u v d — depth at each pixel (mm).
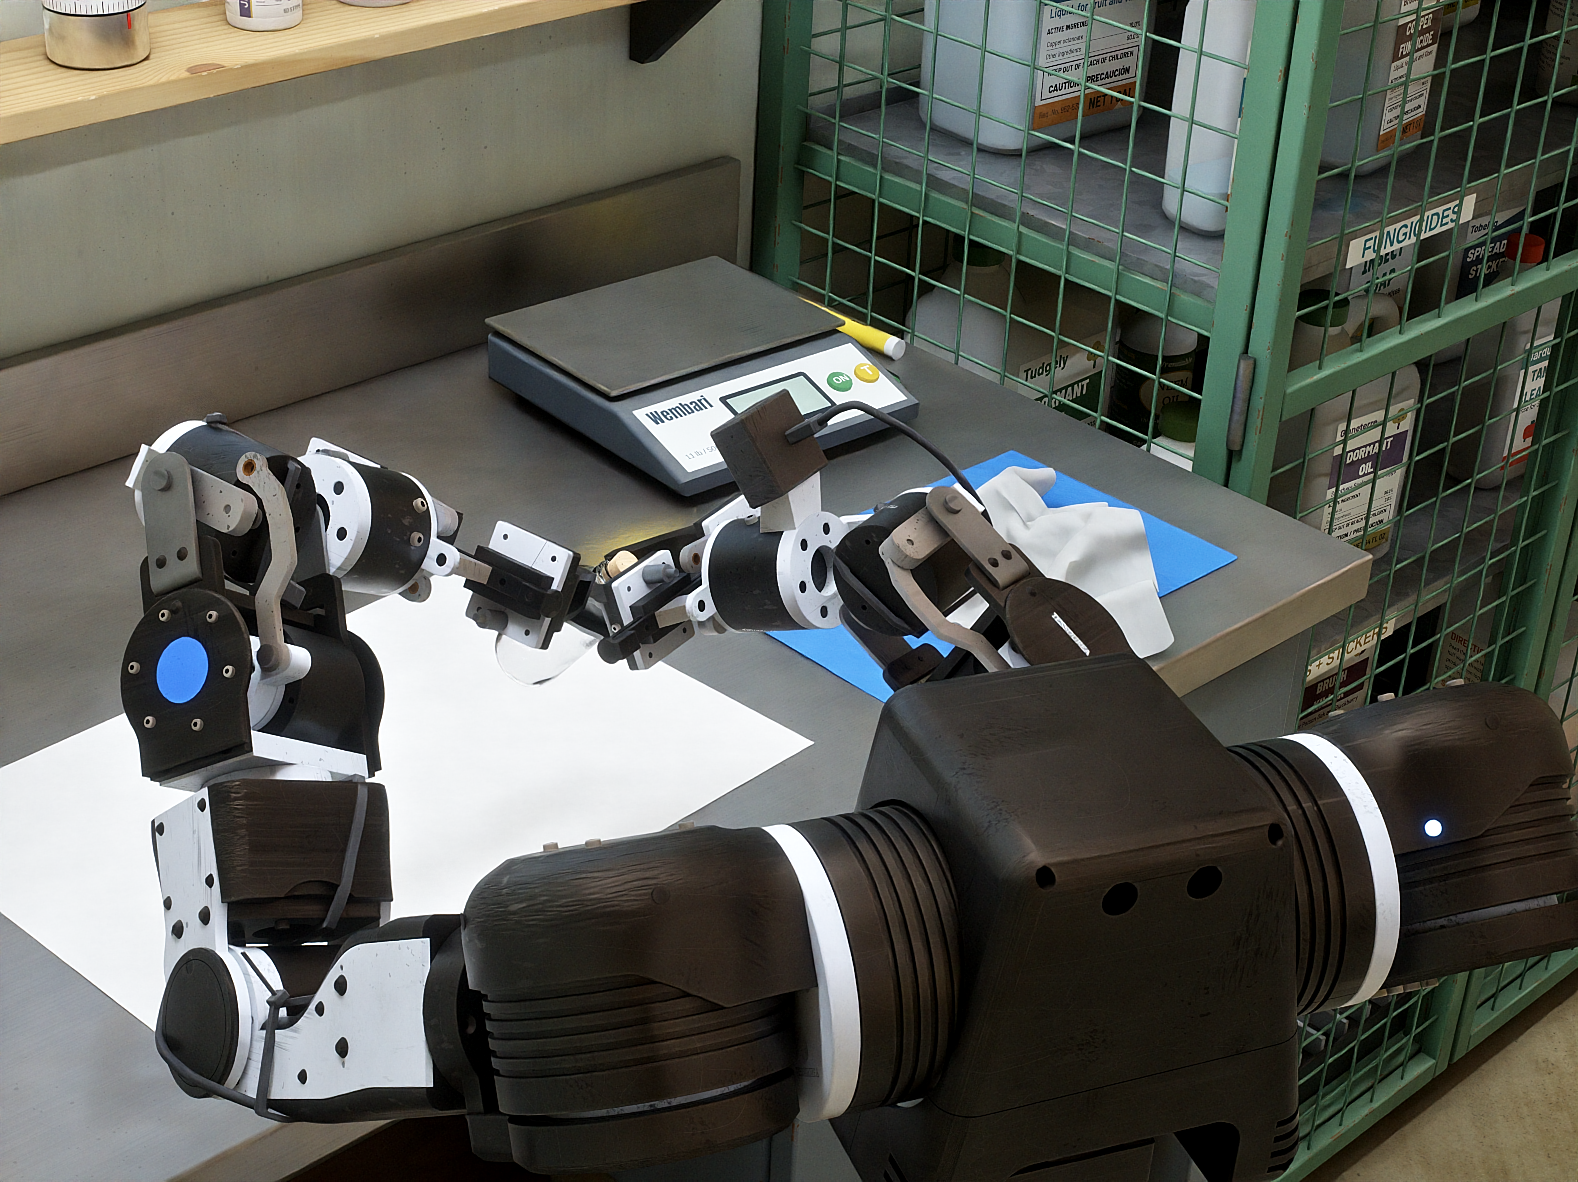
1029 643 1108
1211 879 802
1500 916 863
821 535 1198
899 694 856
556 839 1357
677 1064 768
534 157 1899
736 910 782
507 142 1874
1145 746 831
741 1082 777
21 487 1673
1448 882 865
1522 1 2473
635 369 1748
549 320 1814
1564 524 2193
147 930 1271
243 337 1753
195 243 1716
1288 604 1628
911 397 1804
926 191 1964
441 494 1697
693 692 1493
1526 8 2453
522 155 1890
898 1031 798
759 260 2099
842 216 2169
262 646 982
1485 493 2374
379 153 1795
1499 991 2593
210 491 1002
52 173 1617
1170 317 1813
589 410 1737
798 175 2062
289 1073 916
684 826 827
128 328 1692
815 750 1446
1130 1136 841
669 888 771
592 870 774
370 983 879
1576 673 2373
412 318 1854
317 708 1011
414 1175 2123
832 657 1534
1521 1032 2671
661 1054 769
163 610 989
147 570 1003
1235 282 1738
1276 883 806
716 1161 1546
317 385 1816
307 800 976
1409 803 868
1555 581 2227
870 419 1775
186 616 985
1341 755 874
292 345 1786
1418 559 2253
